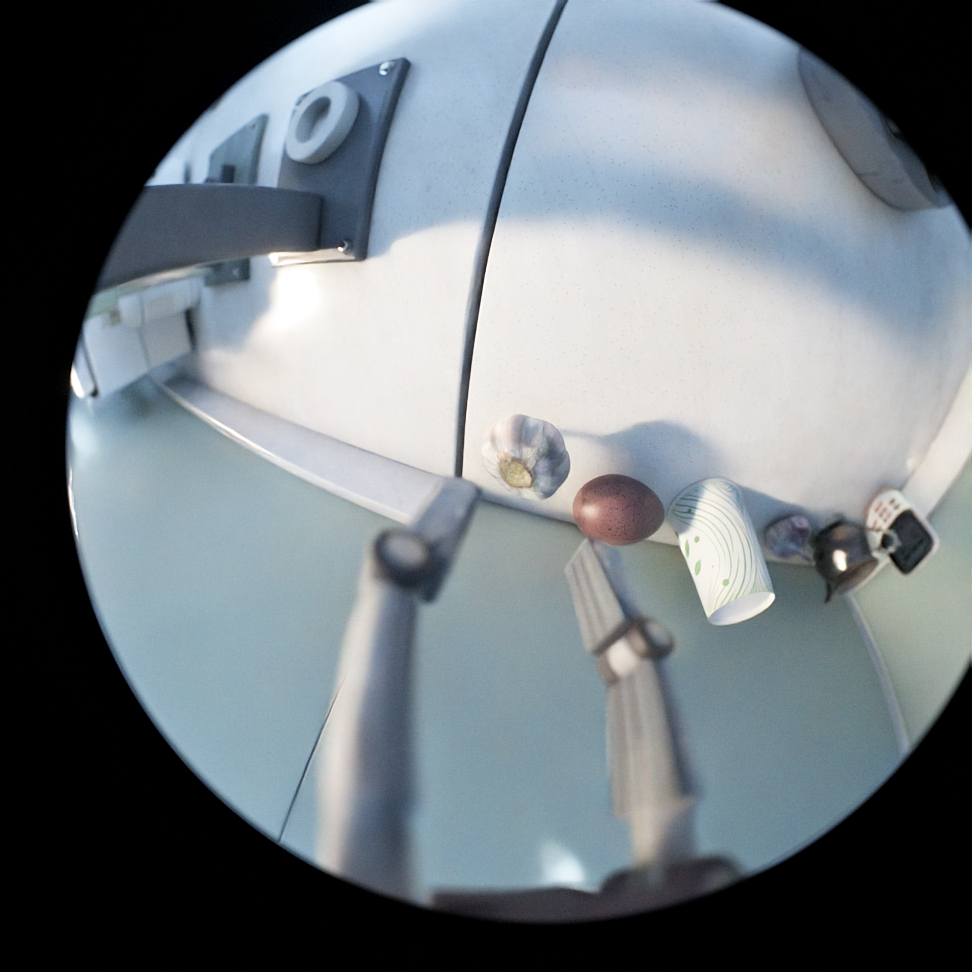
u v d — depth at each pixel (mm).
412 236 146
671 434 202
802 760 66
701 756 93
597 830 55
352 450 254
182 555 94
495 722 111
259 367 222
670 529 258
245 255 82
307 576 146
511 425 150
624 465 224
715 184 102
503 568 208
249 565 128
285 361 213
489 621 168
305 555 158
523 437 149
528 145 106
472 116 94
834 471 190
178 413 198
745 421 185
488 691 127
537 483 158
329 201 116
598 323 168
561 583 208
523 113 102
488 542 226
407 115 89
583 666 152
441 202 132
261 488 186
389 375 209
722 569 157
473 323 191
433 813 54
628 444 213
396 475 244
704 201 110
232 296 170
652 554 252
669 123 84
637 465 222
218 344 209
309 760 53
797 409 169
